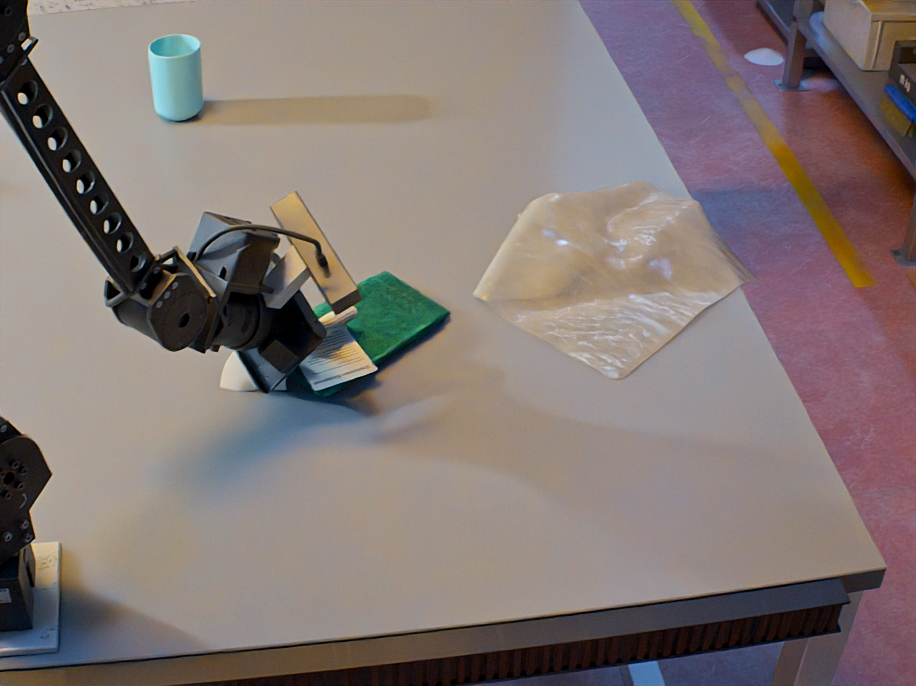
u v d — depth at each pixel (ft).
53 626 3.888
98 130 6.090
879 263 10.749
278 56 6.661
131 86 6.409
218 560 4.155
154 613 3.983
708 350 5.003
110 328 5.000
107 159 5.900
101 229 3.689
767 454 4.587
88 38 6.801
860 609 7.992
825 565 4.204
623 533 4.295
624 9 14.133
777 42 13.706
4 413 4.626
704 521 4.342
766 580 4.153
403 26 6.943
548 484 4.453
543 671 4.040
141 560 4.141
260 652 3.903
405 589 4.095
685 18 14.026
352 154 5.966
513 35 6.899
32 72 3.261
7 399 4.682
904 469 8.932
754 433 4.666
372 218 5.589
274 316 4.447
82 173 3.544
